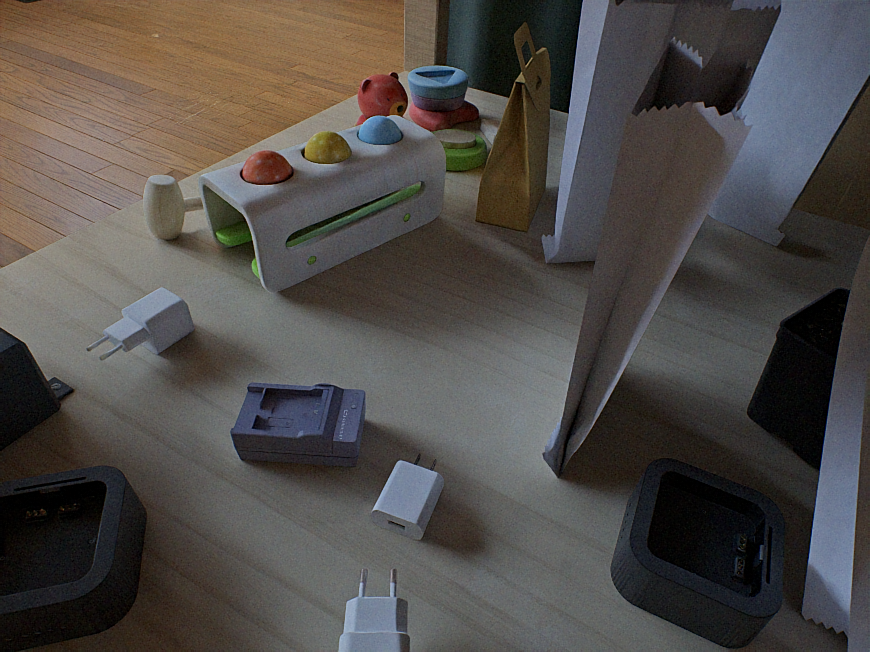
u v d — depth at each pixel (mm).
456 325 560
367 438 456
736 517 391
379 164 601
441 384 503
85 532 361
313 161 588
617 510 420
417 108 899
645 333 566
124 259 612
